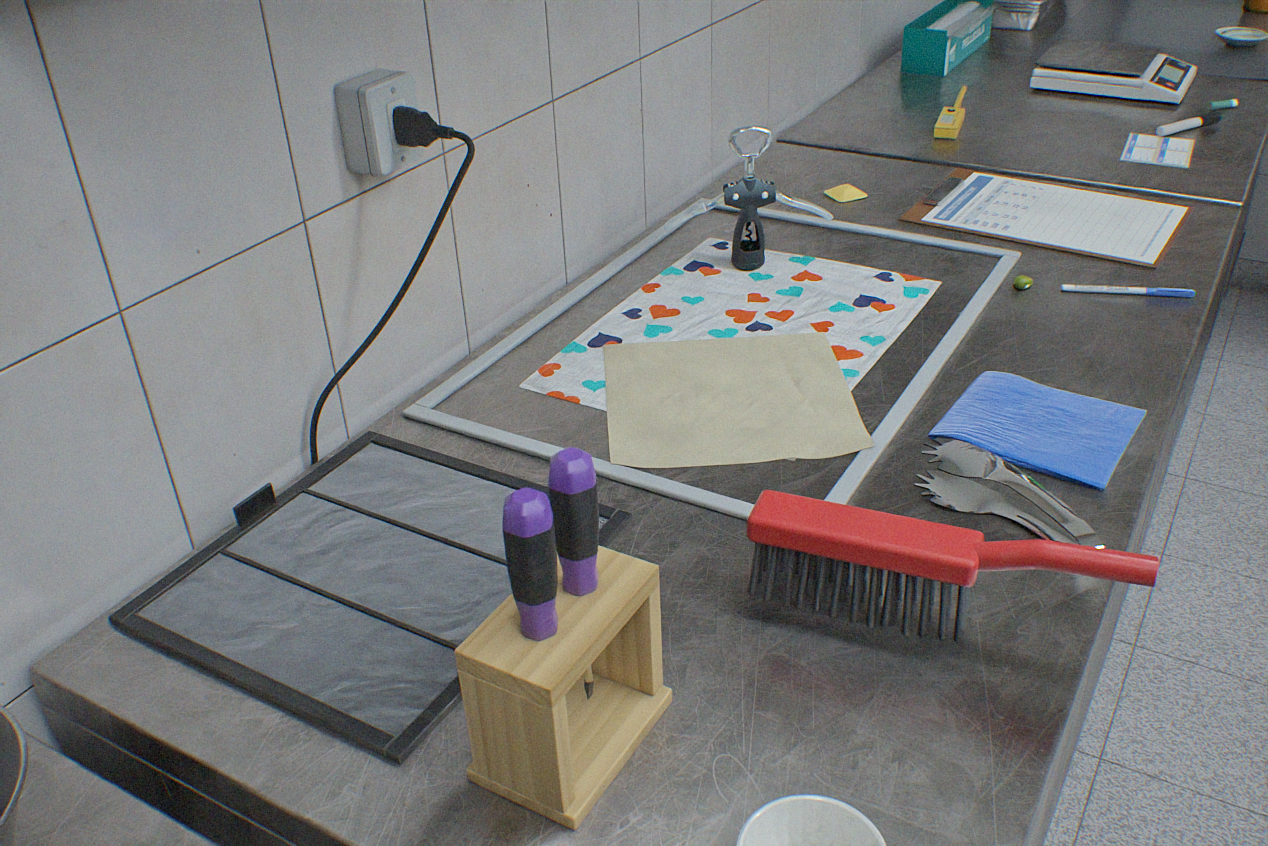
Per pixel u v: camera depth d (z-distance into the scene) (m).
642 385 1.179
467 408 1.157
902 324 1.274
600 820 0.720
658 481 1.022
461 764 0.763
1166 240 1.435
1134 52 2.023
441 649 0.852
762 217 1.559
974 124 1.867
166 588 0.921
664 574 0.923
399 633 0.869
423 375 1.235
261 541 0.974
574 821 0.709
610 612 0.707
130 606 0.902
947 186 1.599
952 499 0.988
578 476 0.671
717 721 0.787
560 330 1.296
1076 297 1.317
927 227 1.508
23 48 0.763
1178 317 1.265
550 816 0.719
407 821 0.725
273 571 0.934
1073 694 0.796
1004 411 1.100
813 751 0.761
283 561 0.949
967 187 1.615
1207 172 1.644
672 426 1.109
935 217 1.526
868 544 0.822
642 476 1.030
